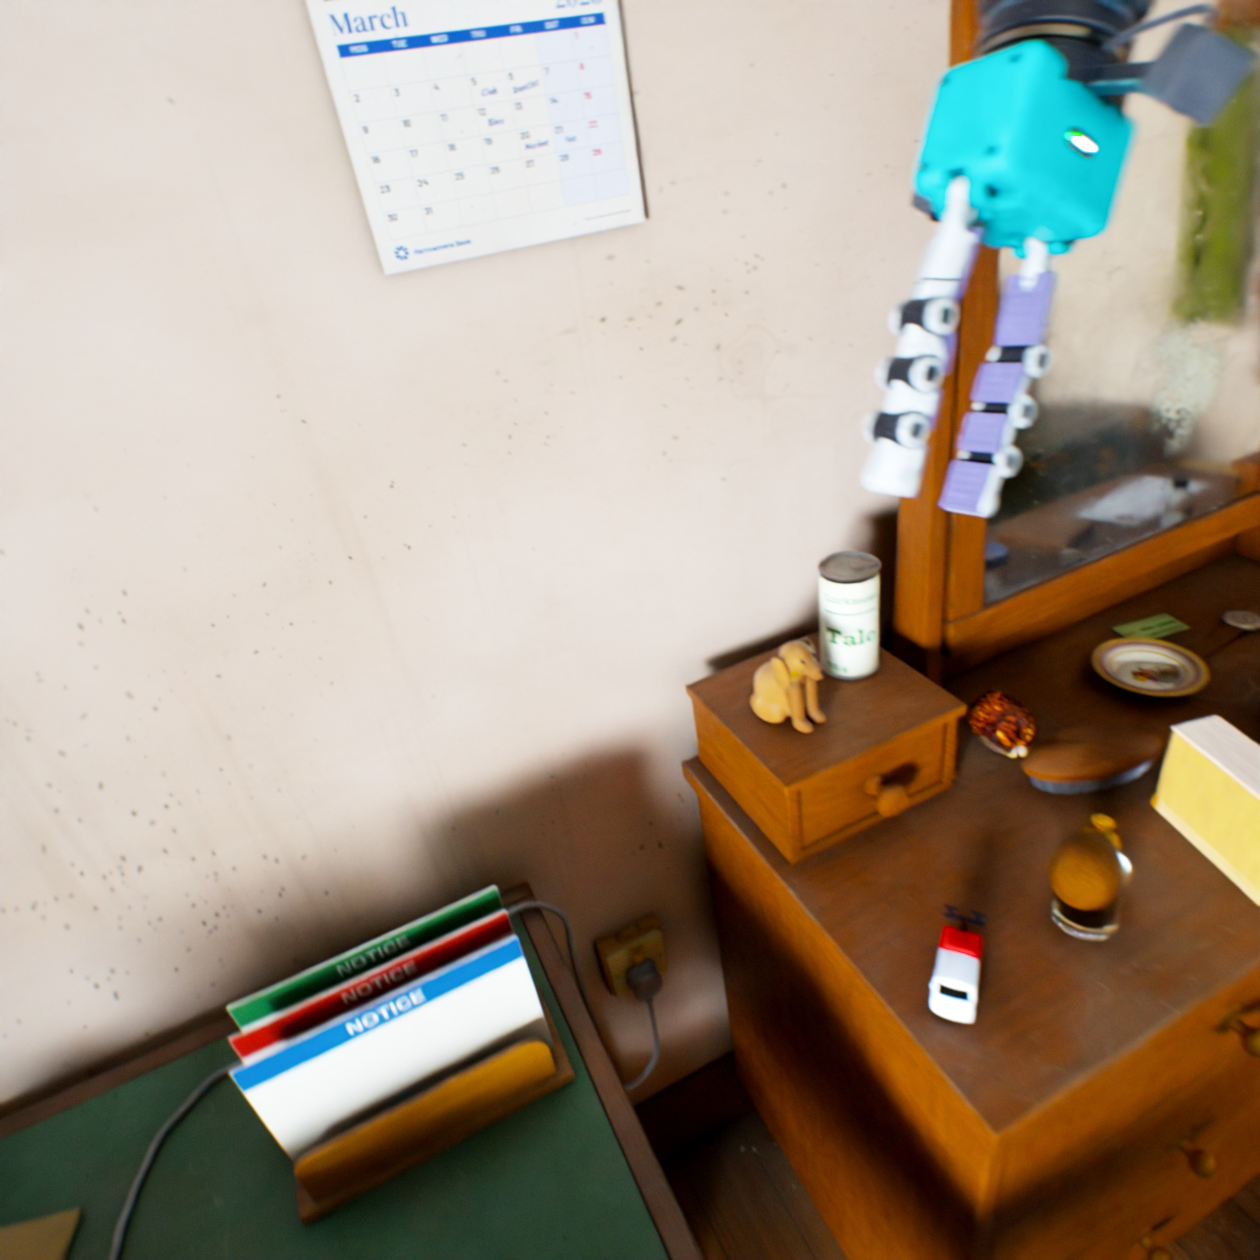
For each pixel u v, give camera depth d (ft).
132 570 2.042
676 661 2.913
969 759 2.799
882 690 2.624
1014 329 1.312
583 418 2.368
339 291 1.969
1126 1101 2.251
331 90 1.784
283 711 2.368
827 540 2.968
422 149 1.897
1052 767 2.561
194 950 2.587
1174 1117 2.524
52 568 1.967
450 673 2.545
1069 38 1.098
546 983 2.562
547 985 2.555
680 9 2.020
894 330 1.214
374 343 2.050
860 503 2.959
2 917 2.282
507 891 2.894
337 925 2.781
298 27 1.729
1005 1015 2.042
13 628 1.987
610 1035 3.693
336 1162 2.055
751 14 2.094
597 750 2.936
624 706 2.901
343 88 1.788
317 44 1.755
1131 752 2.562
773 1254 3.851
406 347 2.085
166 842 2.391
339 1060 2.013
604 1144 2.140
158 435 1.940
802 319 2.533
